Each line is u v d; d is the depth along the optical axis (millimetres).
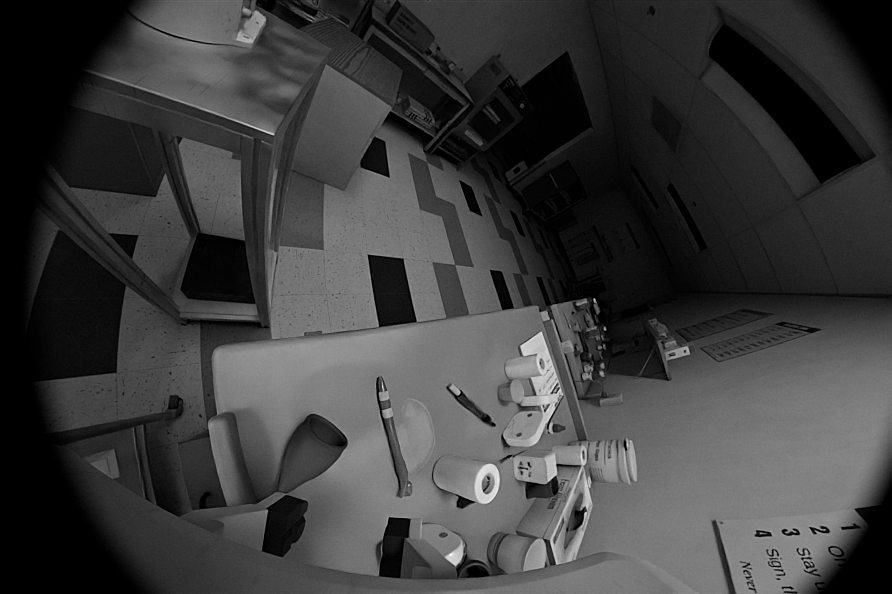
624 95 2123
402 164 2022
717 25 537
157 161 433
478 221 2844
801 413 278
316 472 119
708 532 207
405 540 52
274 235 728
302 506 55
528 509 302
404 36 1198
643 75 1473
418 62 1404
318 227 1149
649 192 3541
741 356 697
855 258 397
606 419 813
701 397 618
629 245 5508
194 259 481
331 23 729
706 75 844
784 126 537
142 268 424
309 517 115
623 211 5552
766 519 158
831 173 403
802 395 316
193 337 536
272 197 954
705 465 351
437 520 192
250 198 236
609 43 1565
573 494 314
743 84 629
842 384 238
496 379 377
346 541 124
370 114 933
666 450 476
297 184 1098
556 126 9132
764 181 844
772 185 792
